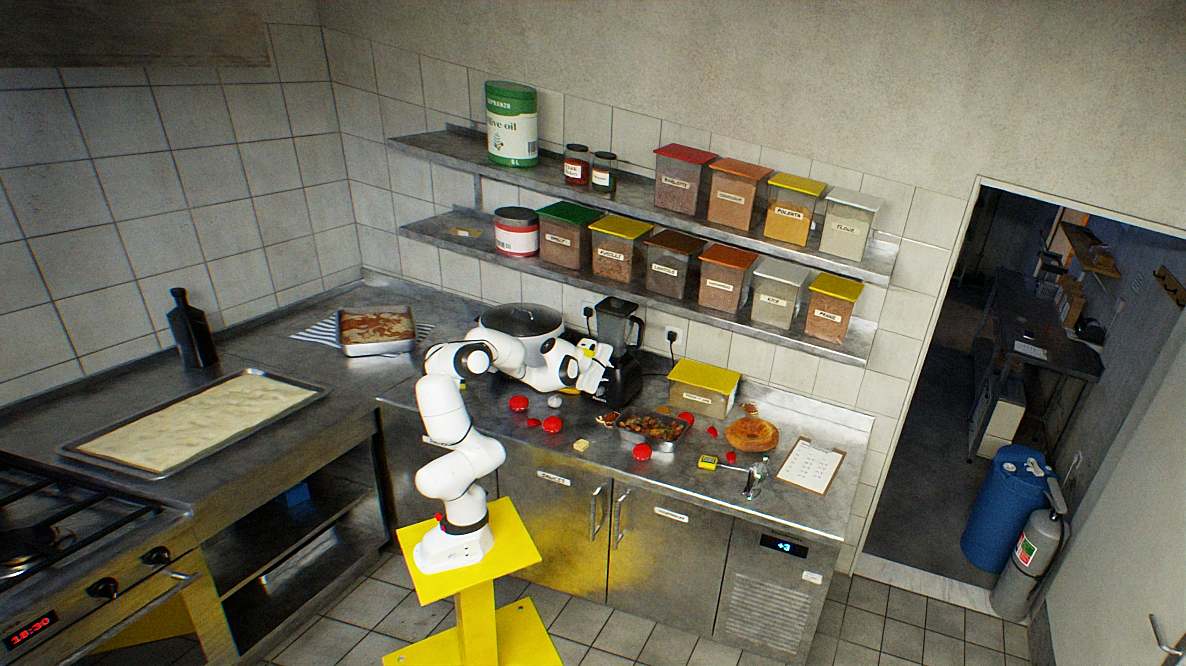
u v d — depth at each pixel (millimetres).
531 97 2237
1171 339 2565
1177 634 1901
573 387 2607
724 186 2184
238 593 2303
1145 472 2378
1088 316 4460
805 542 2250
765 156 2357
